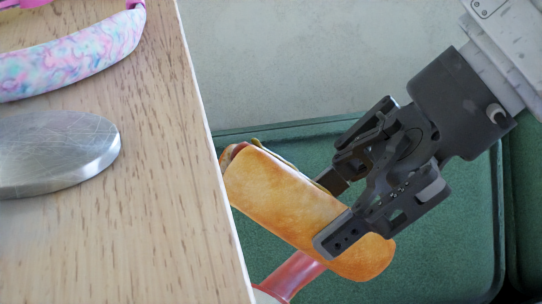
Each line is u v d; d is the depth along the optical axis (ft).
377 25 6.549
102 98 1.486
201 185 1.194
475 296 5.990
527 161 5.856
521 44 2.194
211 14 6.356
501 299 6.487
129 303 0.969
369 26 6.544
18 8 1.997
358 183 5.608
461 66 2.335
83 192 1.201
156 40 1.719
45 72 1.490
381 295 5.804
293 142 5.659
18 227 1.128
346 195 5.610
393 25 6.566
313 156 5.582
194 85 1.504
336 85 6.671
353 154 2.565
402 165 2.377
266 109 6.663
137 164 1.262
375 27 6.553
